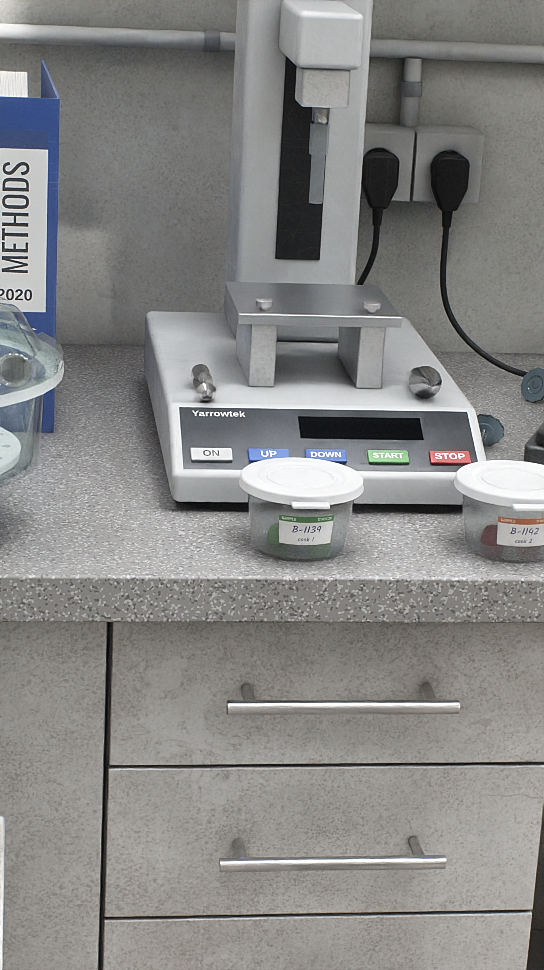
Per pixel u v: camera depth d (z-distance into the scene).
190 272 2.253
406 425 1.797
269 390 1.843
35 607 1.586
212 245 2.246
